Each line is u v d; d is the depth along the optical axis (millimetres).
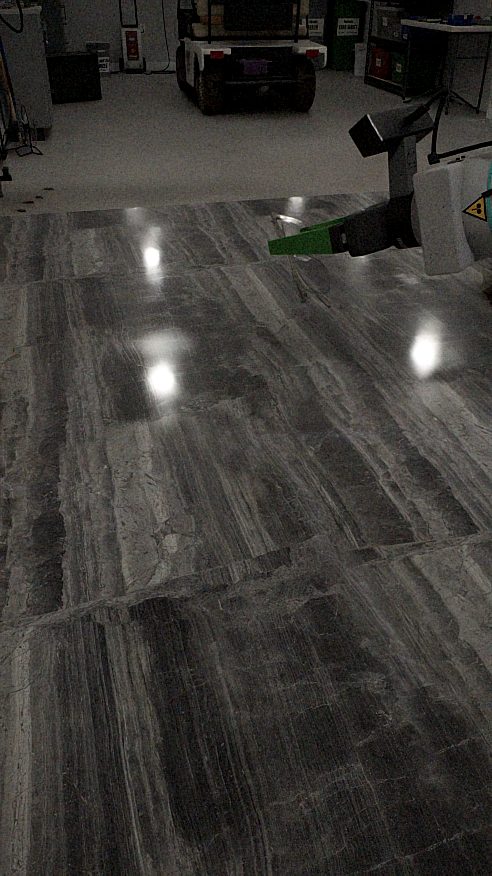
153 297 1065
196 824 405
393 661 502
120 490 667
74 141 5608
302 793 421
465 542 608
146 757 440
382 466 701
